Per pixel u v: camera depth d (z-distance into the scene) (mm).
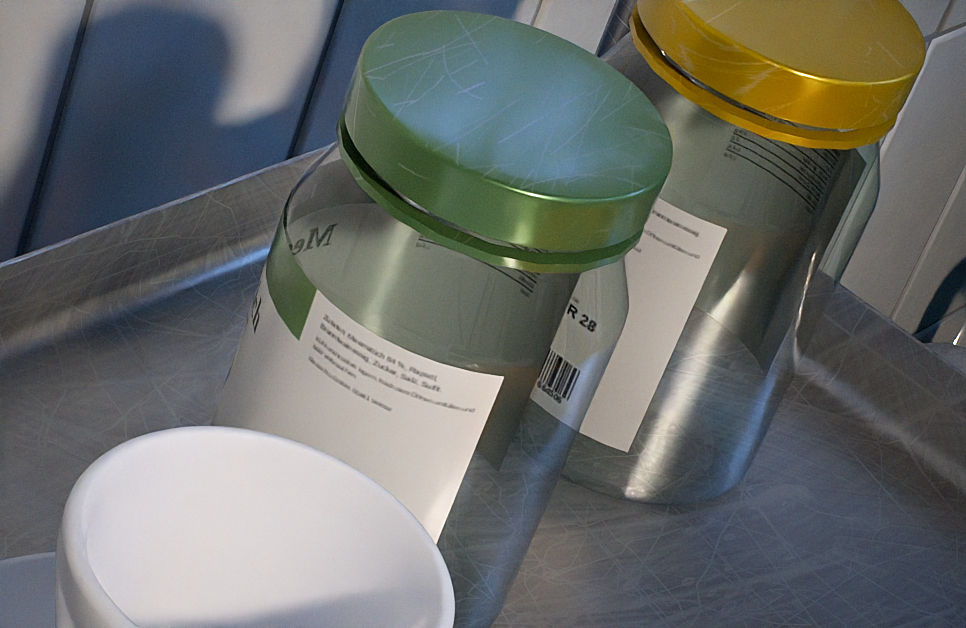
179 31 722
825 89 598
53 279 630
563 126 545
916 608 664
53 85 694
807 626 645
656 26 611
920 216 1265
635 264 624
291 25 762
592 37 906
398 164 528
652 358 633
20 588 543
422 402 544
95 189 736
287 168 682
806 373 728
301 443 507
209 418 635
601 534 648
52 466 605
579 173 533
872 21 626
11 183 705
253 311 571
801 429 709
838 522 682
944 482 710
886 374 717
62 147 713
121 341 648
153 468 496
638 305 628
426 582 492
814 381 727
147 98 729
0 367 625
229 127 769
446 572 492
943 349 1161
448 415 545
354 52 796
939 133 1218
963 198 1297
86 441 615
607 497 660
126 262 650
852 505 690
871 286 1270
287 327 554
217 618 517
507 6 849
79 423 619
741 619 640
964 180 1282
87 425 620
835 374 726
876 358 718
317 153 689
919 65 616
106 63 706
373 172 538
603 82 564
